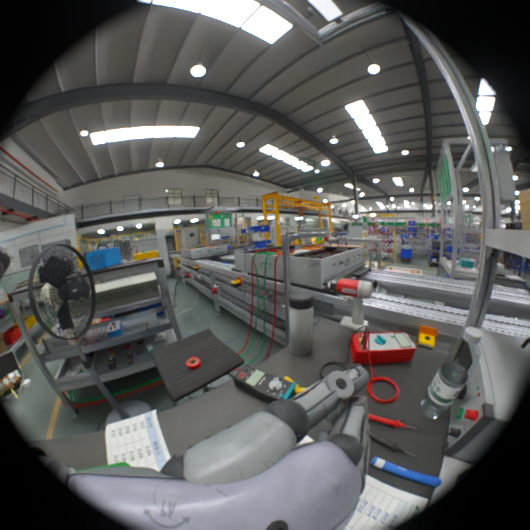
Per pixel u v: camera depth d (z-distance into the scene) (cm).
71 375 56.5
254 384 31.7
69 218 294.4
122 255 187.5
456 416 9.6
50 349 51.6
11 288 155.1
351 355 40.2
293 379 35.6
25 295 37.1
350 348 43.2
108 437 14.5
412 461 8.6
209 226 468.1
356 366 8.4
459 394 12.2
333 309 88.1
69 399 53.9
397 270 277.2
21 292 34.4
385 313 64.7
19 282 166.6
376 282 99.5
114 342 80.6
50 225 251.4
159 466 12.9
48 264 35.0
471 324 19.6
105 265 75.6
